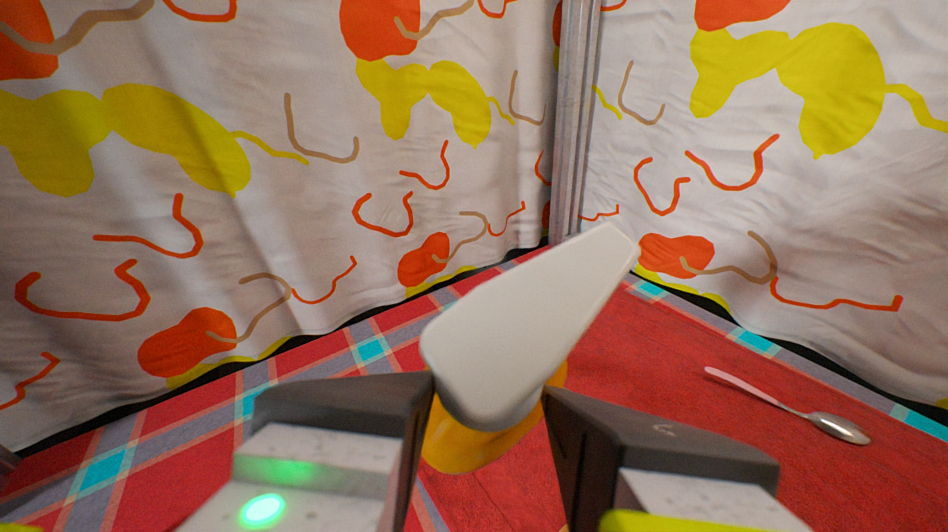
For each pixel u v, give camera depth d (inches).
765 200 16.10
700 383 14.90
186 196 14.08
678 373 15.45
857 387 14.31
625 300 20.30
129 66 11.91
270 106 14.44
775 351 16.30
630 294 20.77
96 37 11.12
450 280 72.04
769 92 14.36
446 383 2.23
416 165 19.28
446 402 3.35
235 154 14.30
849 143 12.53
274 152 15.08
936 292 12.10
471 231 23.31
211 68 12.73
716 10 14.85
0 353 13.20
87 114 11.69
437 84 18.04
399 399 2.39
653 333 17.76
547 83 21.85
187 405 16.15
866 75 11.88
